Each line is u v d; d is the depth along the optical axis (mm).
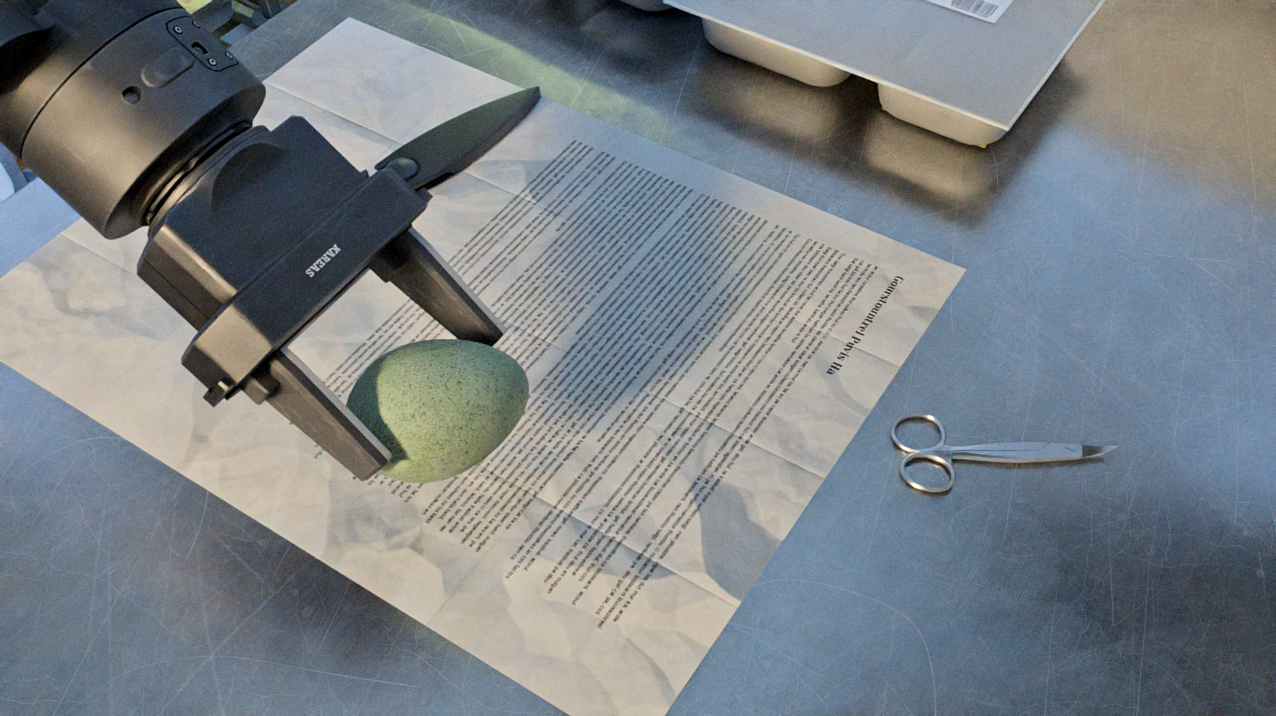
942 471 605
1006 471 604
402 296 684
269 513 596
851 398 634
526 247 707
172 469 614
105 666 547
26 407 640
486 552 580
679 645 548
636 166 749
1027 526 584
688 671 540
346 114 785
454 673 542
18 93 469
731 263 696
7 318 679
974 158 748
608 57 818
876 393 635
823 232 710
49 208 735
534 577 571
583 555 578
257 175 502
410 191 541
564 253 703
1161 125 764
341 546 583
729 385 640
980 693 532
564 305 678
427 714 530
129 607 565
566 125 774
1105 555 573
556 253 703
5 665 548
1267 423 619
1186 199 722
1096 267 689
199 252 479
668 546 580
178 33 487
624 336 663
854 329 663
